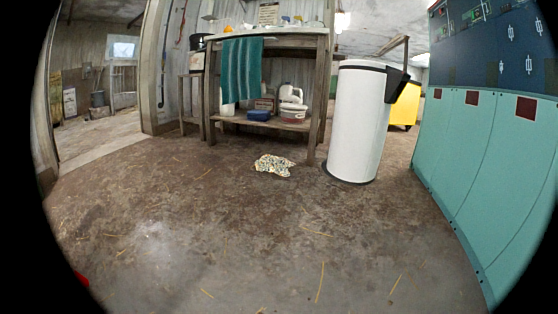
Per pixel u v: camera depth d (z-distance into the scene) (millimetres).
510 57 176
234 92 965
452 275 210
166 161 848
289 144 1424
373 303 229
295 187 820
